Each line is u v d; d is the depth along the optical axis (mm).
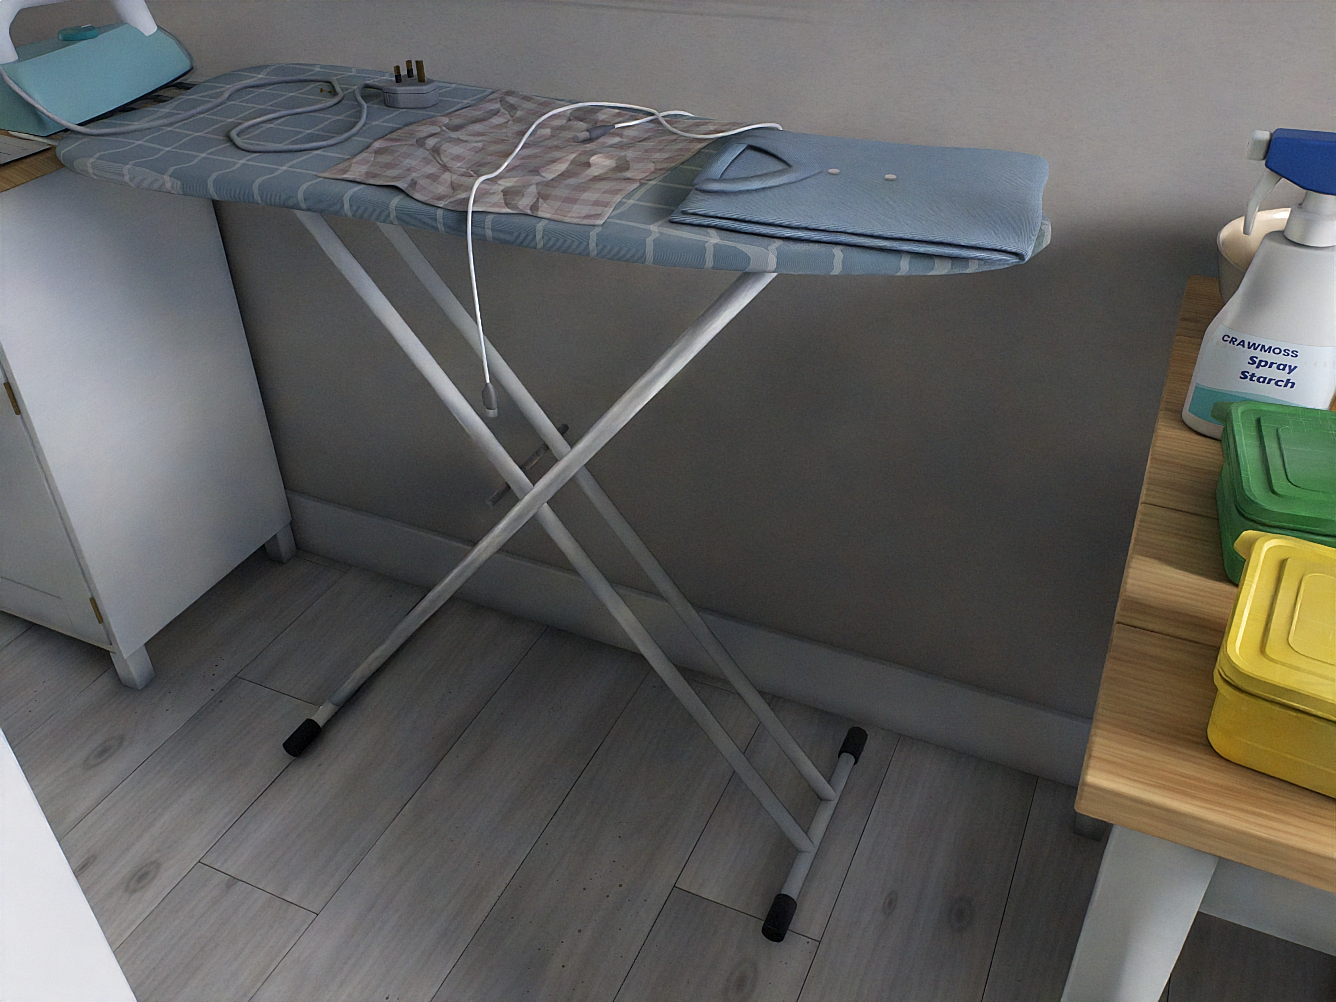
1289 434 768
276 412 1871
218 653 1811
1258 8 1011
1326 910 650
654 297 1442
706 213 965
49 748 1654
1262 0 1007
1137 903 693
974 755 1609
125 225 1522
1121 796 616
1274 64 1029
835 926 1399
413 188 1045
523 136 1168
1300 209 797
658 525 1649
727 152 1065
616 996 1329
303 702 1720
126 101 1291
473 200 1025
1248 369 848
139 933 1406
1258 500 707
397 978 1352
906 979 1340
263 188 1078
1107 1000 752
